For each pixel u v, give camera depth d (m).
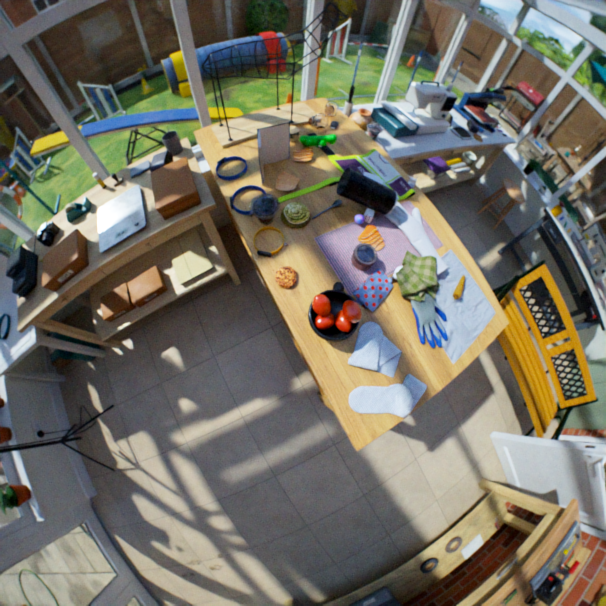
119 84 2.721
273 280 0.744
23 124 1.821
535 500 0.755
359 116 1.114
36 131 2.169
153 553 1.011
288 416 1.445
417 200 0.892
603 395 0.960
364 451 1.397
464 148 1.363
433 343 0.699
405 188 0.872
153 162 0.827
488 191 2.142
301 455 1.372
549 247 1.604
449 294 0.770
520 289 1.274
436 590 0.825
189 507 1.195
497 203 2.106
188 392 1.442
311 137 0.893
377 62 3.316
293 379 1.518
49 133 2.416
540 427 1.052
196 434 1.364
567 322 0.994
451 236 0.851
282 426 1.423
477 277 0.803
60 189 1.942
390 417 0.640
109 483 1.159
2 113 1.310
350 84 2.771
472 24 2.335
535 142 2.292
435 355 0.703
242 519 1.204
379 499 1.291
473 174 1.991
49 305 0.688
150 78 2.865
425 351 0.705
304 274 0.756
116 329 1.293
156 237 0.822
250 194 0.843
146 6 1.585
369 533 1.204
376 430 0.628
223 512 1.209
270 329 1.605
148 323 1.557
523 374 1.182
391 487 1.320
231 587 0.985
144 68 2.619
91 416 1.303
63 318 1.488
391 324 0.725
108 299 1.268
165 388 1.435
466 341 0.722
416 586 0.878
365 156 0.943
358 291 0.732
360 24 3.510
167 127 2.251
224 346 1.551
